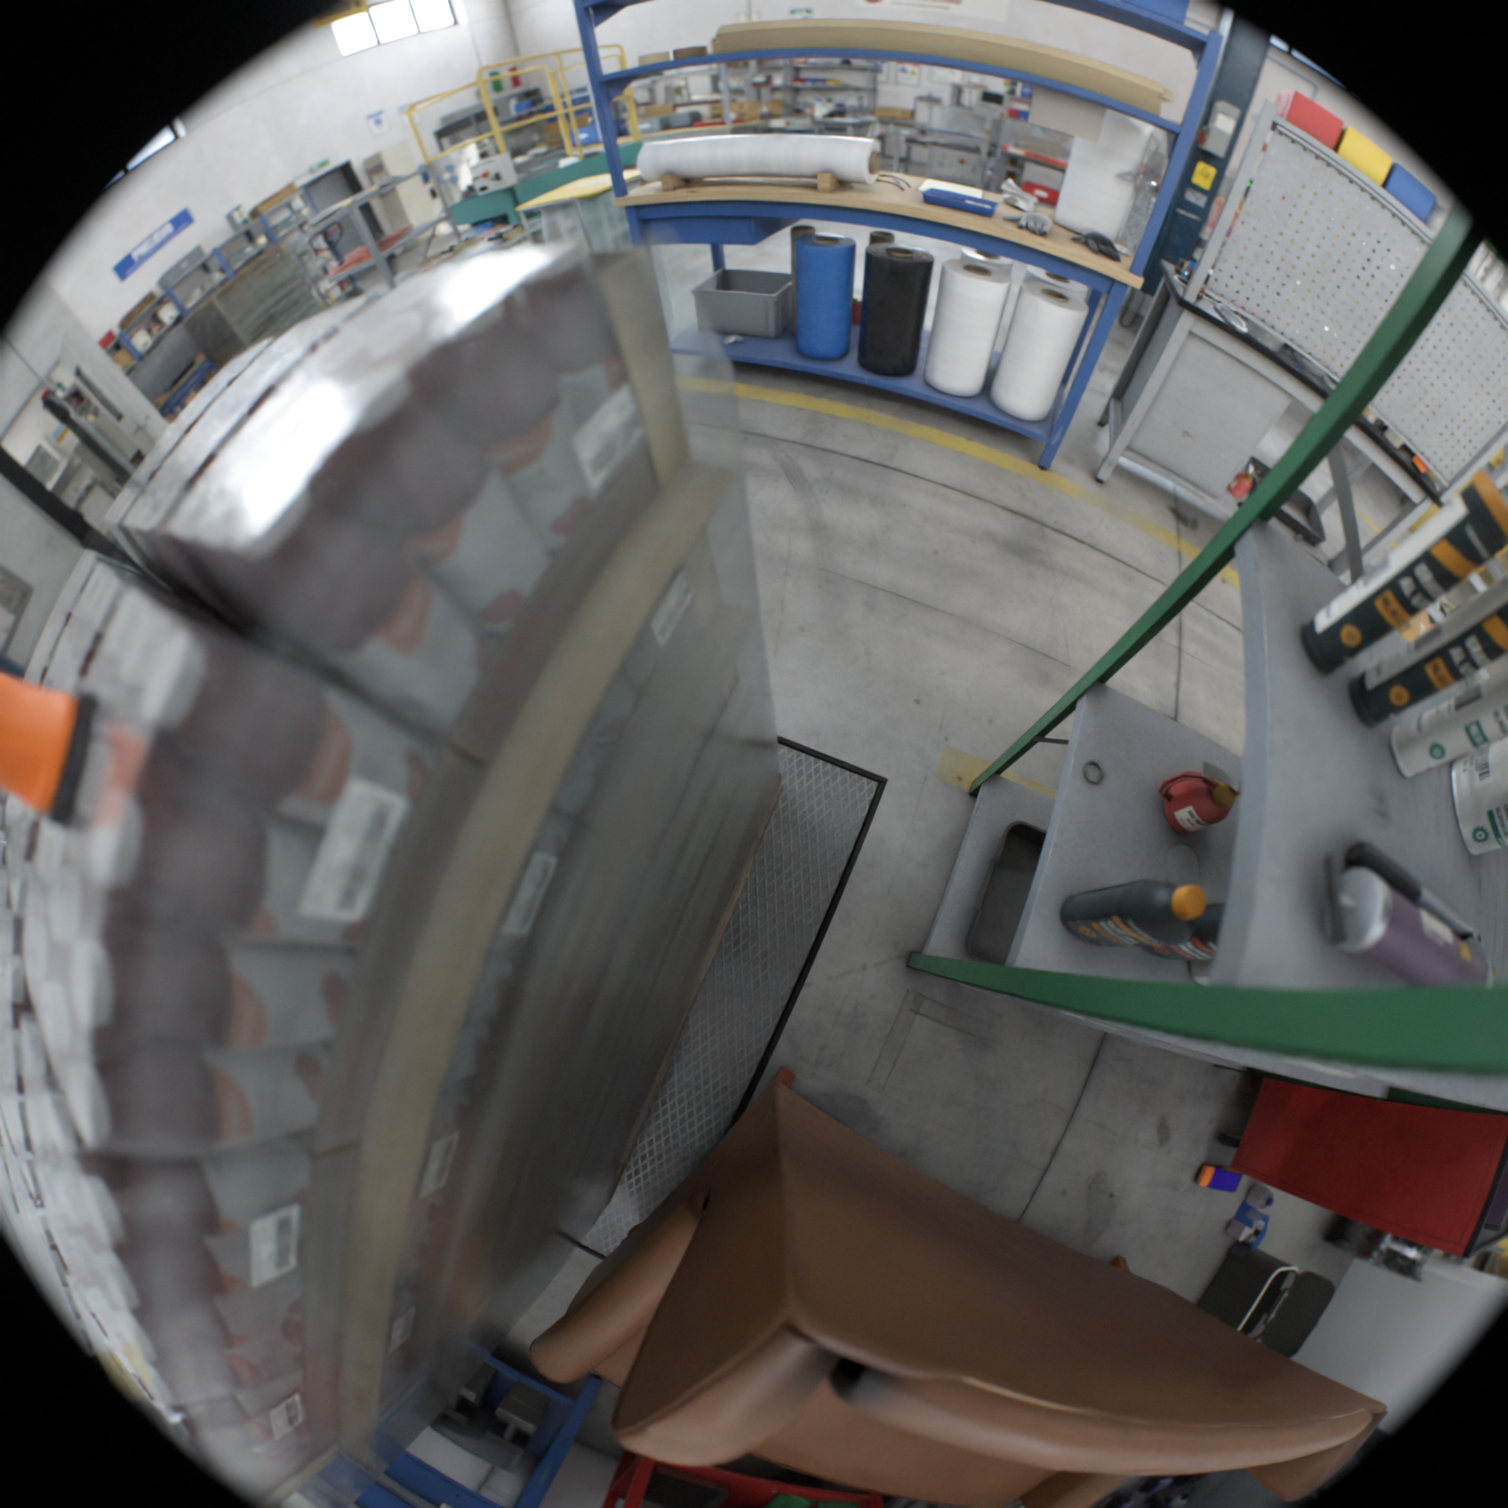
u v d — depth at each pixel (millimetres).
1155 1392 180
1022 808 1180
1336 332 536
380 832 232
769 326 1656
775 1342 200
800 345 1615
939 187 982
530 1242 558
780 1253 297
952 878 1150
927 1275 358
